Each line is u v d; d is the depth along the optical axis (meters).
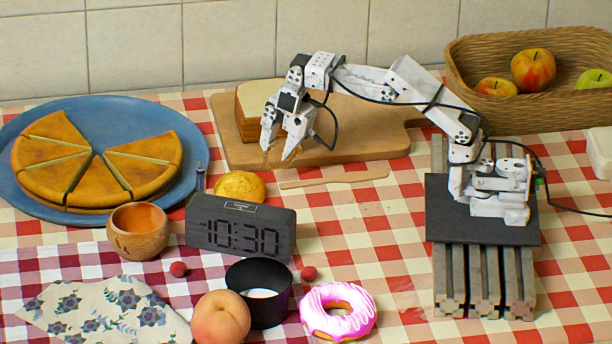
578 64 2.963
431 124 2.830
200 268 2.526
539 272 2.538
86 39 2.851
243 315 2.348
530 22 2.995
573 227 2.624
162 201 2.651
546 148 2.788
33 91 2.886
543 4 2.980
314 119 2.610
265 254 2.533
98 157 2.684
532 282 2.453
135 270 2.519
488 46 2.917
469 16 2.965
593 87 2.822
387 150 2.744
